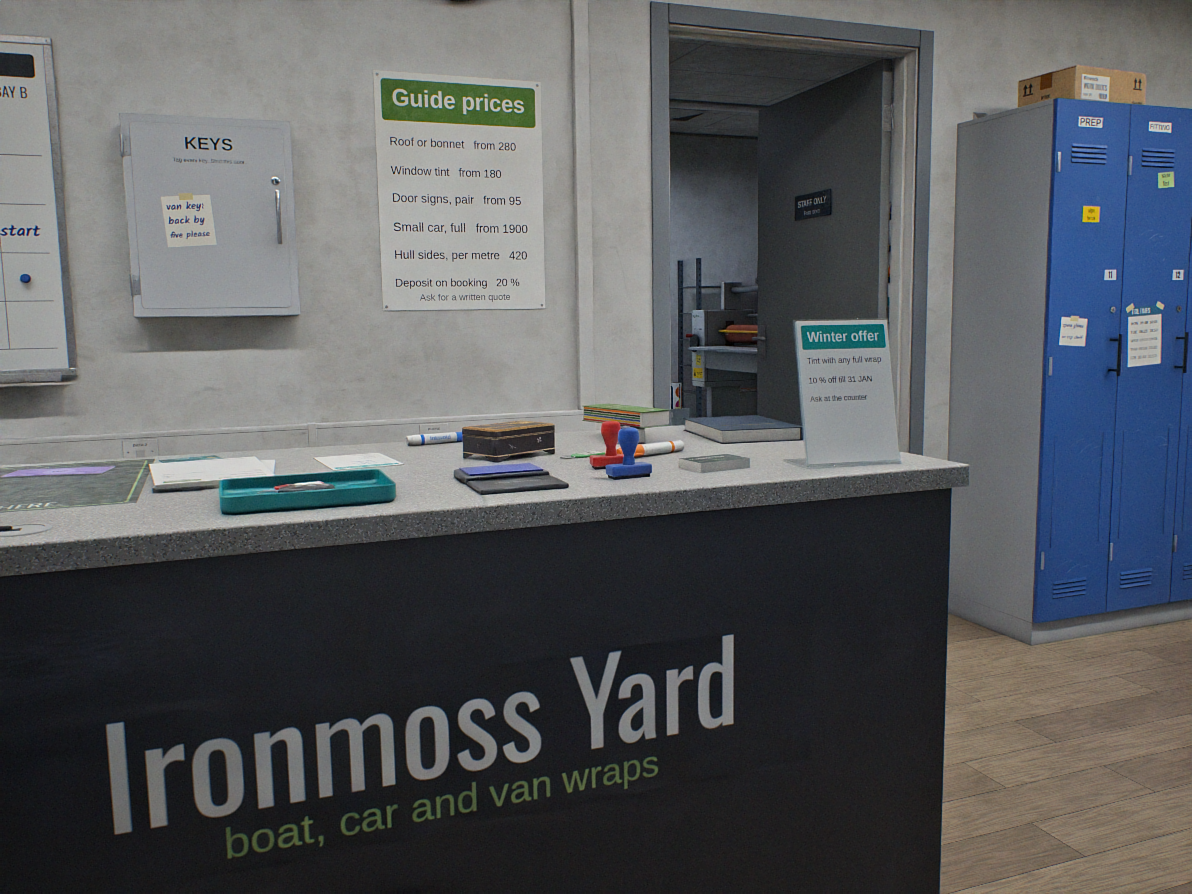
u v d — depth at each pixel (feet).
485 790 4.014
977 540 11.827
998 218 11.213
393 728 3.848
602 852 4.236
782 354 14.388
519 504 3.890
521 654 4.004
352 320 9.517
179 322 8.978
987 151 11.311
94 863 3.514
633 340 10.576
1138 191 10.879
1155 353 11.232
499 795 4.038
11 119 8.304
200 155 8.600
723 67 21.007
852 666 4.597
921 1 11.383
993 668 10.450
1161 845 6.973
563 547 4.018
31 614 3.355
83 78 8.498
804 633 4.481
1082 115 10.486
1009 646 11.123
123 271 8.771
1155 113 10.843
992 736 8.790
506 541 3.928
